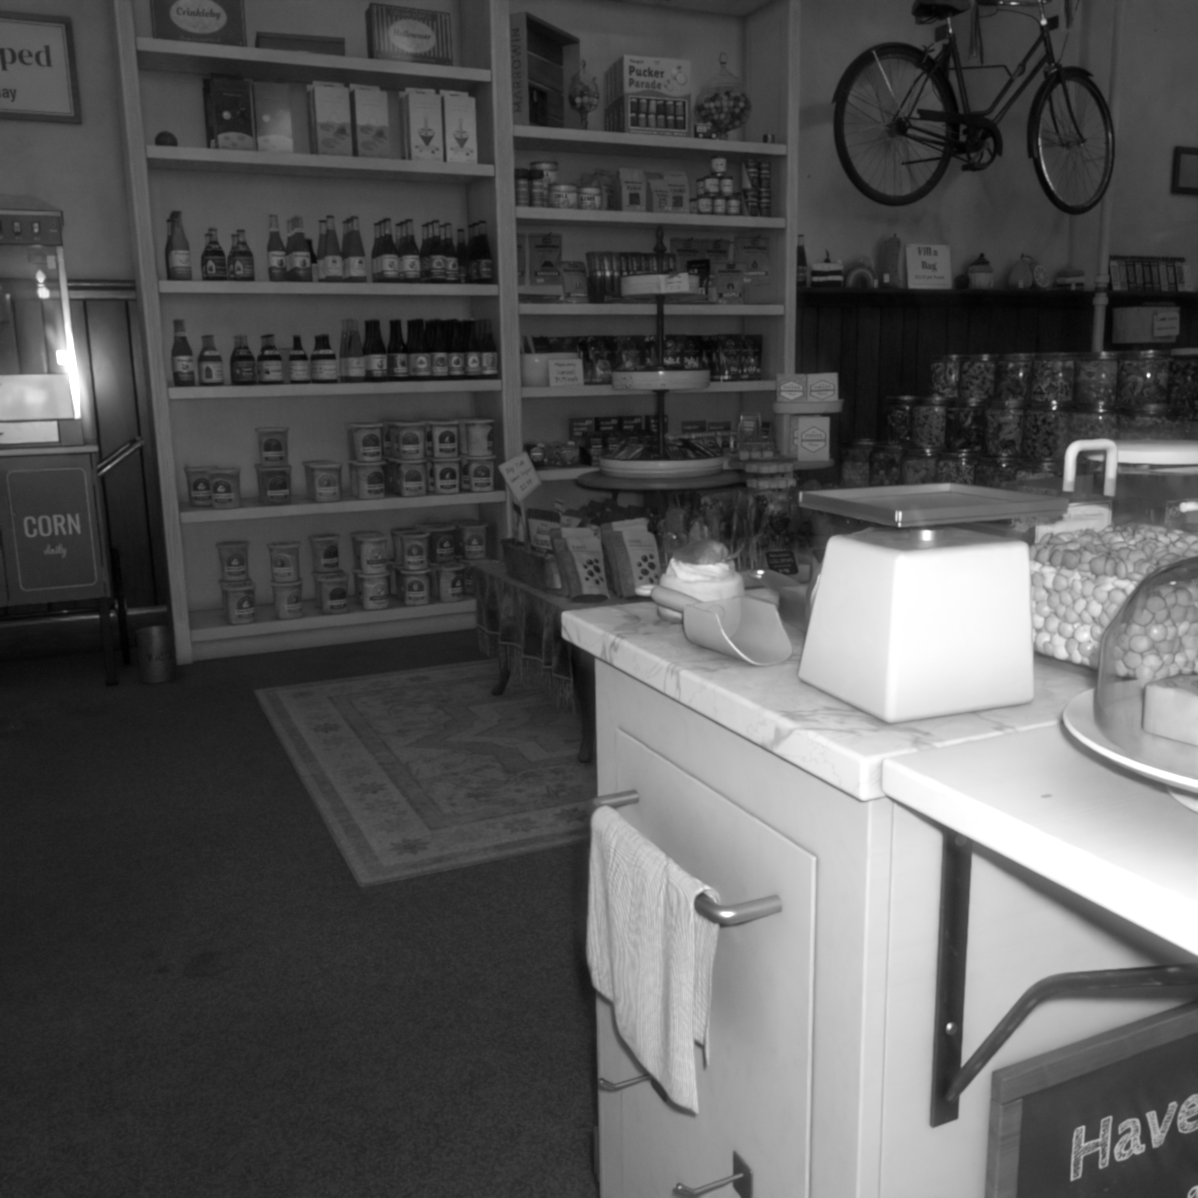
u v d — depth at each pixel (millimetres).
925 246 5515
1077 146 5429
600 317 4833
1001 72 5525
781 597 943
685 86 4450
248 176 4159
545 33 4359
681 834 888
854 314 5387
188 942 2054
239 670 3925
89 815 2656
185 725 3322
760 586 3070
